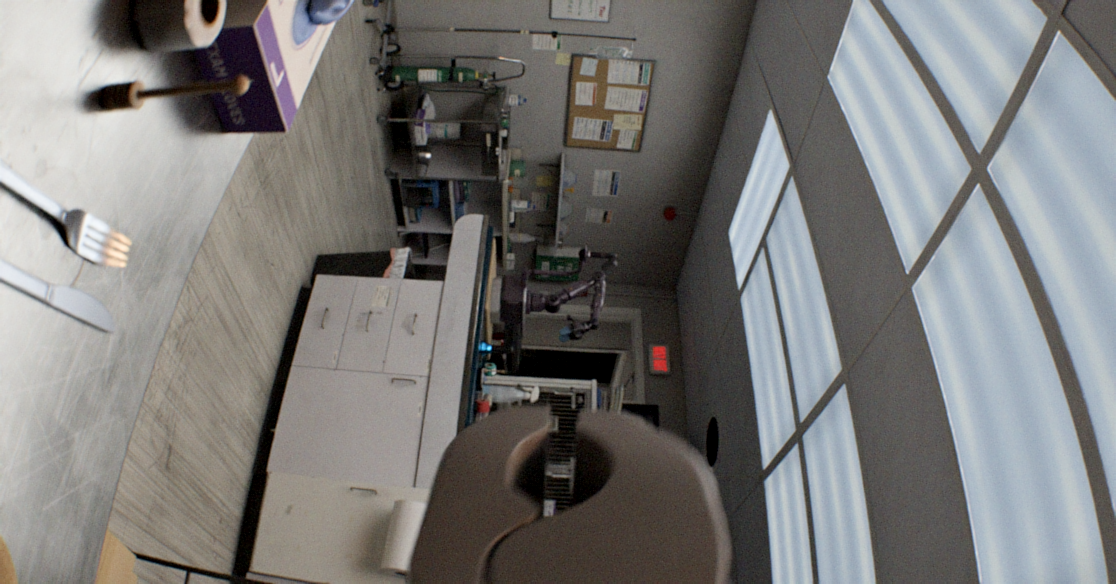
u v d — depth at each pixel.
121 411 0.408
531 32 4.163
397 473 2.695
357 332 3.096
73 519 0.336
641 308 6.504
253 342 2.701
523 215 5.955
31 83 0.277
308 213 3.322
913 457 2.115
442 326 3.128
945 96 1.963
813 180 3.251
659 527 0.137
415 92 4.894
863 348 2.607
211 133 0.527
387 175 4.966
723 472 4.560
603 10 4.278
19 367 0.291
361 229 4.418
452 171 5.135
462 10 4.313
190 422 2.118
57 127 0.311
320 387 2.910
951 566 1.748
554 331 7.384
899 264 2.331
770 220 3.911
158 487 1.864
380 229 4.970
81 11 0.309
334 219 3.788
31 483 0.296
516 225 6.026
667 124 5.072
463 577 0.117
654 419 5.238
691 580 0.119
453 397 2.911
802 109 3.421
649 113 4.995
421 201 5.218
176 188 0.477
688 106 4.918
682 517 0.141
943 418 1.942
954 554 1.746
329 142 3.551
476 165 5.186
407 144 5.211
